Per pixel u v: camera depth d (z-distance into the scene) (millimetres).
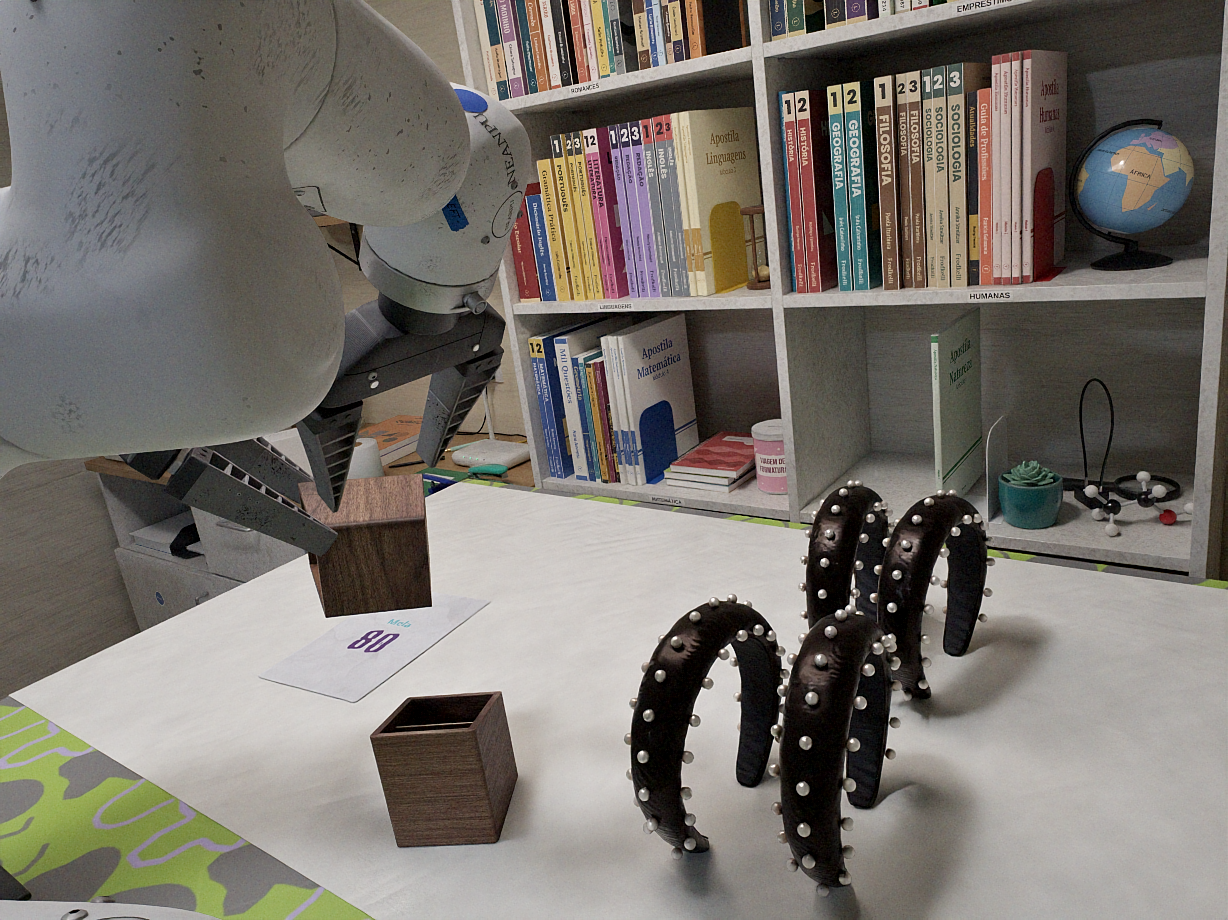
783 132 1274
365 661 966
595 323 1780
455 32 1932
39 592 2607
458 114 374
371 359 516
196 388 229
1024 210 1125
